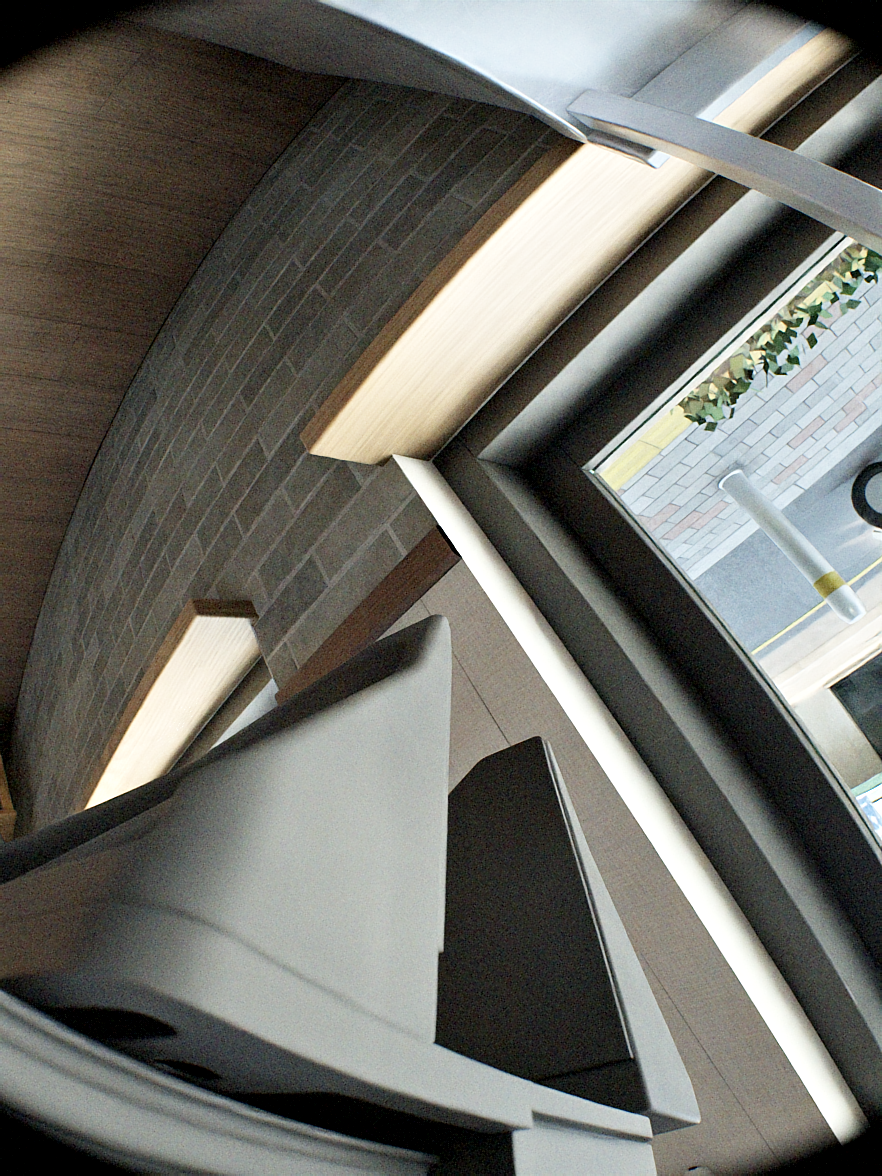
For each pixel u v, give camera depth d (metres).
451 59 0.241
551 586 0.527
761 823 0.409
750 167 0.216
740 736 0.466
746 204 0.410
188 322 1.028
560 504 0.598
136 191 0.847
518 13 0.215
